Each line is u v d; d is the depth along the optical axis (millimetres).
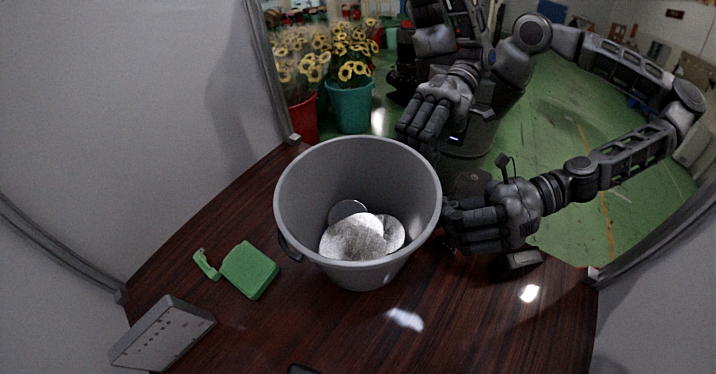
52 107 207
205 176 642
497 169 1604
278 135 843
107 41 260
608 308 268
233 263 493
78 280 301
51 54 164
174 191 563
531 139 1845
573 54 354
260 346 384
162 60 392
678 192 978
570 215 1203
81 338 199
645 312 157
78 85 244
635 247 236
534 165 1593
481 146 766
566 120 2091
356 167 494
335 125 2208
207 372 333
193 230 608
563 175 300
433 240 528
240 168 753
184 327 337
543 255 444
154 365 288
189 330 350
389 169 468
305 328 412
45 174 226
